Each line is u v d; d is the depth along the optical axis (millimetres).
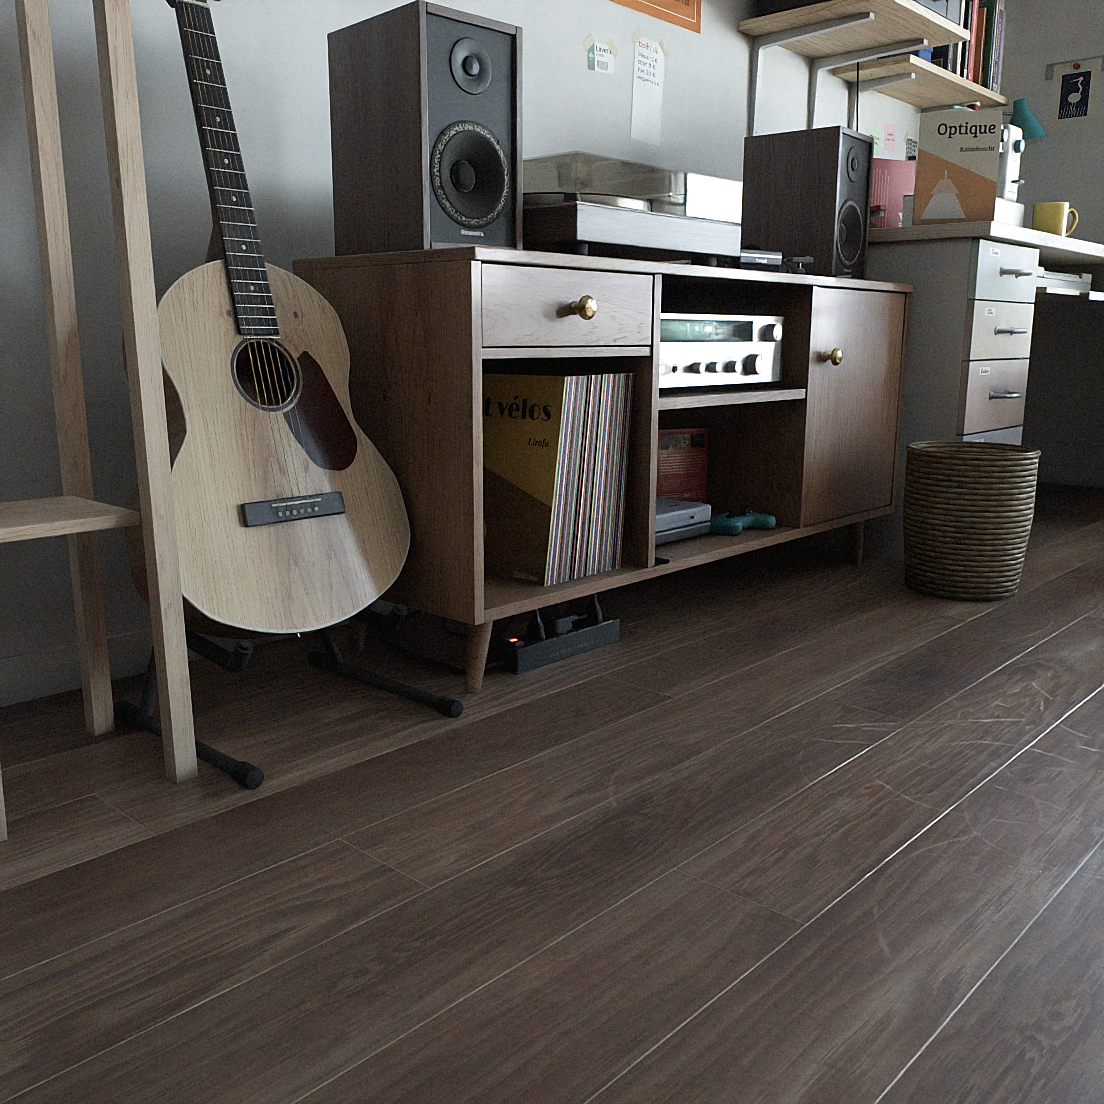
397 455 1487
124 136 1070
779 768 1257
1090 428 3599
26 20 1161
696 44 2385
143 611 1592
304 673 1600
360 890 977
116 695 1499
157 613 1172
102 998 817
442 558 1453
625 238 1577
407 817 1126
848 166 2189
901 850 1058
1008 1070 742
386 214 1448
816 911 945
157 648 1186
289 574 1325
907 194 2733
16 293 1396
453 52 1391
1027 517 2033
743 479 2127
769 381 1980
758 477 2103
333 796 1176
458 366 1375
